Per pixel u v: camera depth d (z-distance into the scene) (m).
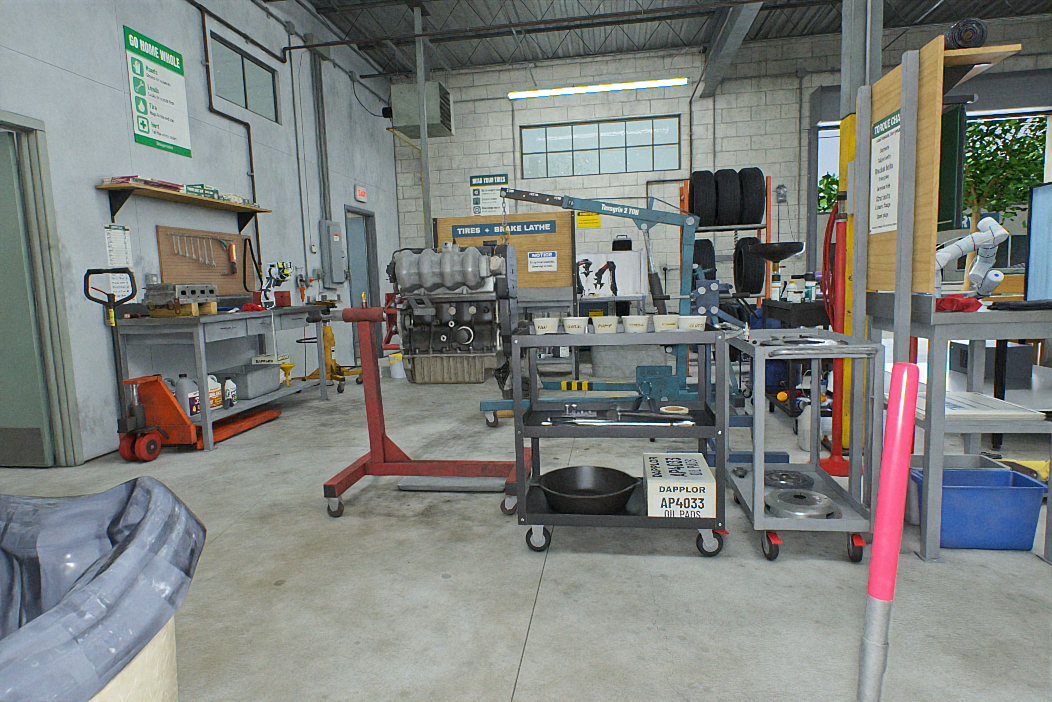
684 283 4.606
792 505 2.332
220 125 5.402
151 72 4.592
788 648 1.745
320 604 2.082
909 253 2.195
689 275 4.594
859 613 1.909
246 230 5.755
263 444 4.261
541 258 6.409
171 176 4.788
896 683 1.582
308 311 5.741
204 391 4.105
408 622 1.951
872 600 0.785
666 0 7.319
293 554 2.481
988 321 2.091
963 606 1.926
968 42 2.037
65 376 3.820
